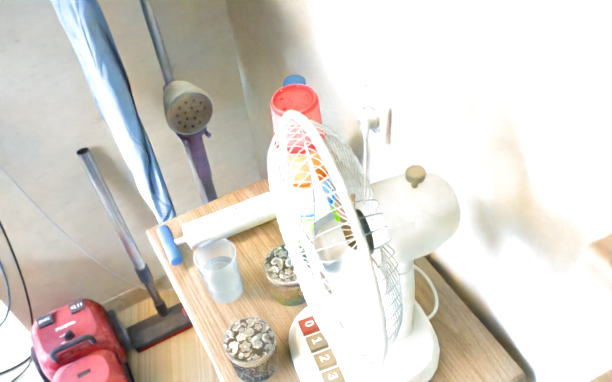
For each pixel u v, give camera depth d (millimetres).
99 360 1872
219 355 1040
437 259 1123
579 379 881
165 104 1262
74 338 1908
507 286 945
